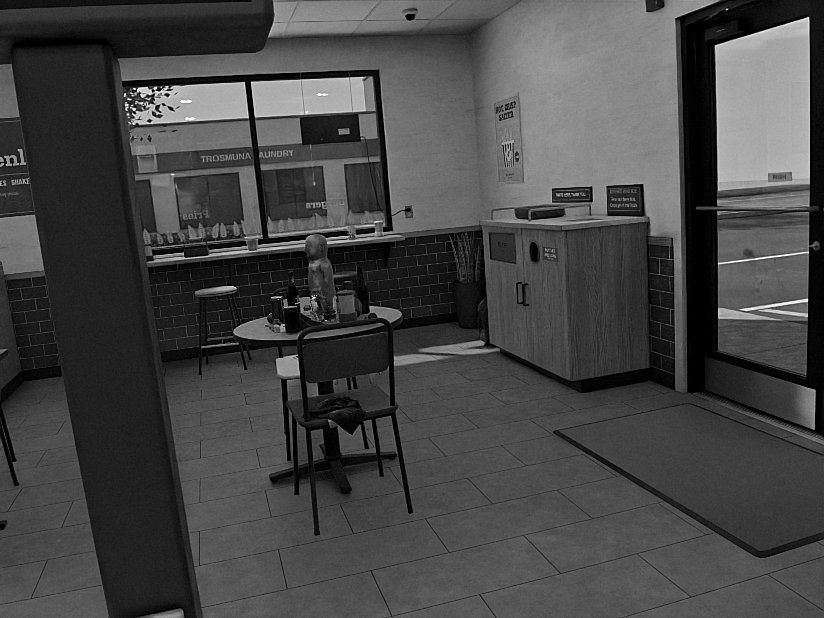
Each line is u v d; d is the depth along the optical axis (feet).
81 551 9.150
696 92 12.530
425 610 7.291
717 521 8.527
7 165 18.430
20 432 14.621
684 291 13.318
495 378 15.826
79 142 0.949
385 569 8.166
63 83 0.932
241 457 12.188
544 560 8.066
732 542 8.053
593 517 8.987
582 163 16.174
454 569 8.043
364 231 21.692
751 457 10.301
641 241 14.048
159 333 20.219
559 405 13.567
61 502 10.806
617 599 7.180
